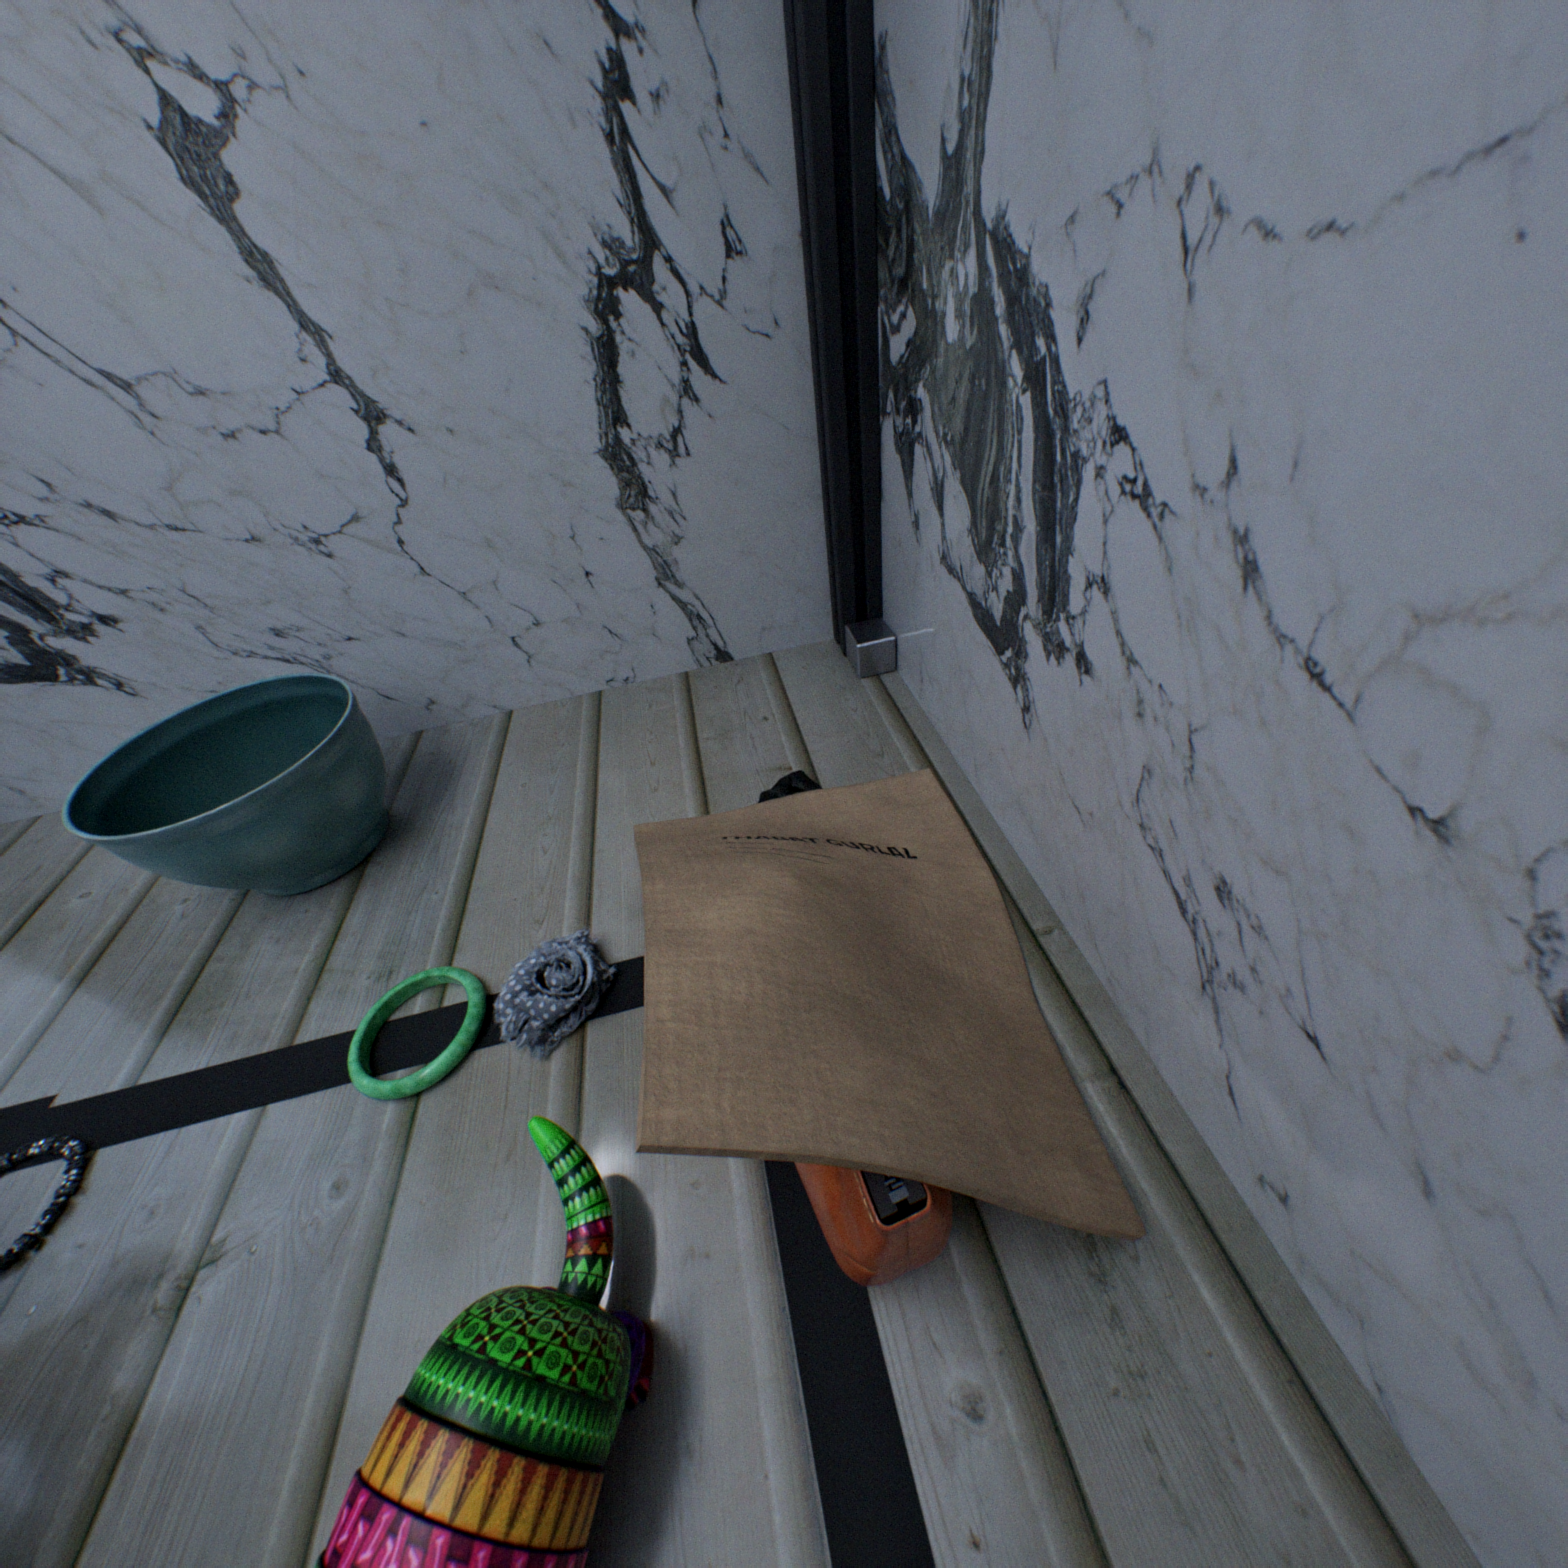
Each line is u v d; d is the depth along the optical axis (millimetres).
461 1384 167
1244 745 187
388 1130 297
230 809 337
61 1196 290
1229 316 159
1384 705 144
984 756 389
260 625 469
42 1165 305
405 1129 297
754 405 444
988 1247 237
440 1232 263
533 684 554
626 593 516
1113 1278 226
